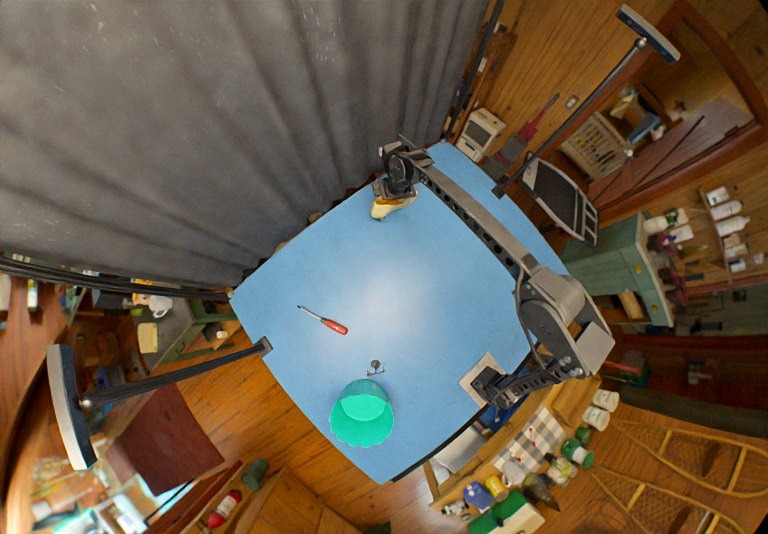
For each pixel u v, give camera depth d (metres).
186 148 0.196
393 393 0.534
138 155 0.143
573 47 0.479
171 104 0.132
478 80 1.043
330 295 0.609
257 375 1.270
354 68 0.285
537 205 1.707
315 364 0.553
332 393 0.530
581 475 0.350
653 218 0.614
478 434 0.886
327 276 0.623
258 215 0.457
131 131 0.113
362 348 0.570
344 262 0.636
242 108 0.227
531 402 0.650
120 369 1.014
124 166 0.130
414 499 0.992
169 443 0.963
